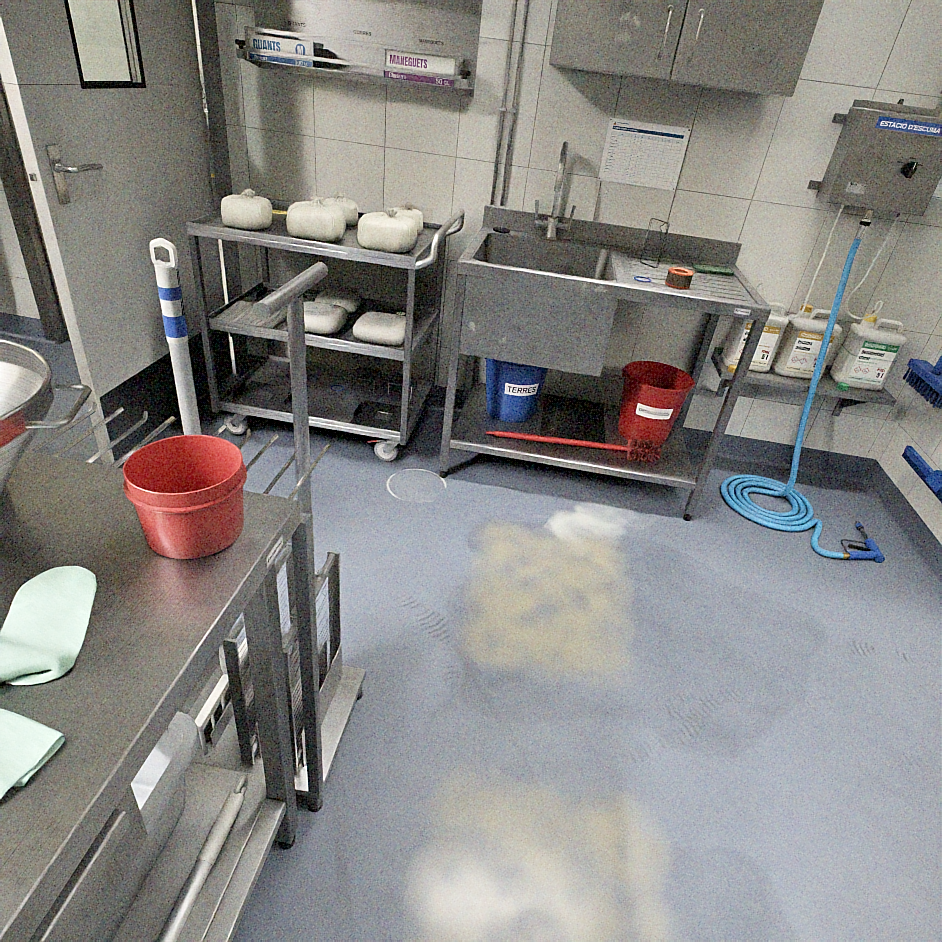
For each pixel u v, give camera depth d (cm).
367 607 189.6
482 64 226.7
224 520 75.4
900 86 212.6
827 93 216.5
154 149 222.5
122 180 209.2
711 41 189.7
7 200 279.9
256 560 76.9
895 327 254.0
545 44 220.8
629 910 127.9
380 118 240.9
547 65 224.0
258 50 219.7
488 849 134.7
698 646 191.6
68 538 76.4
